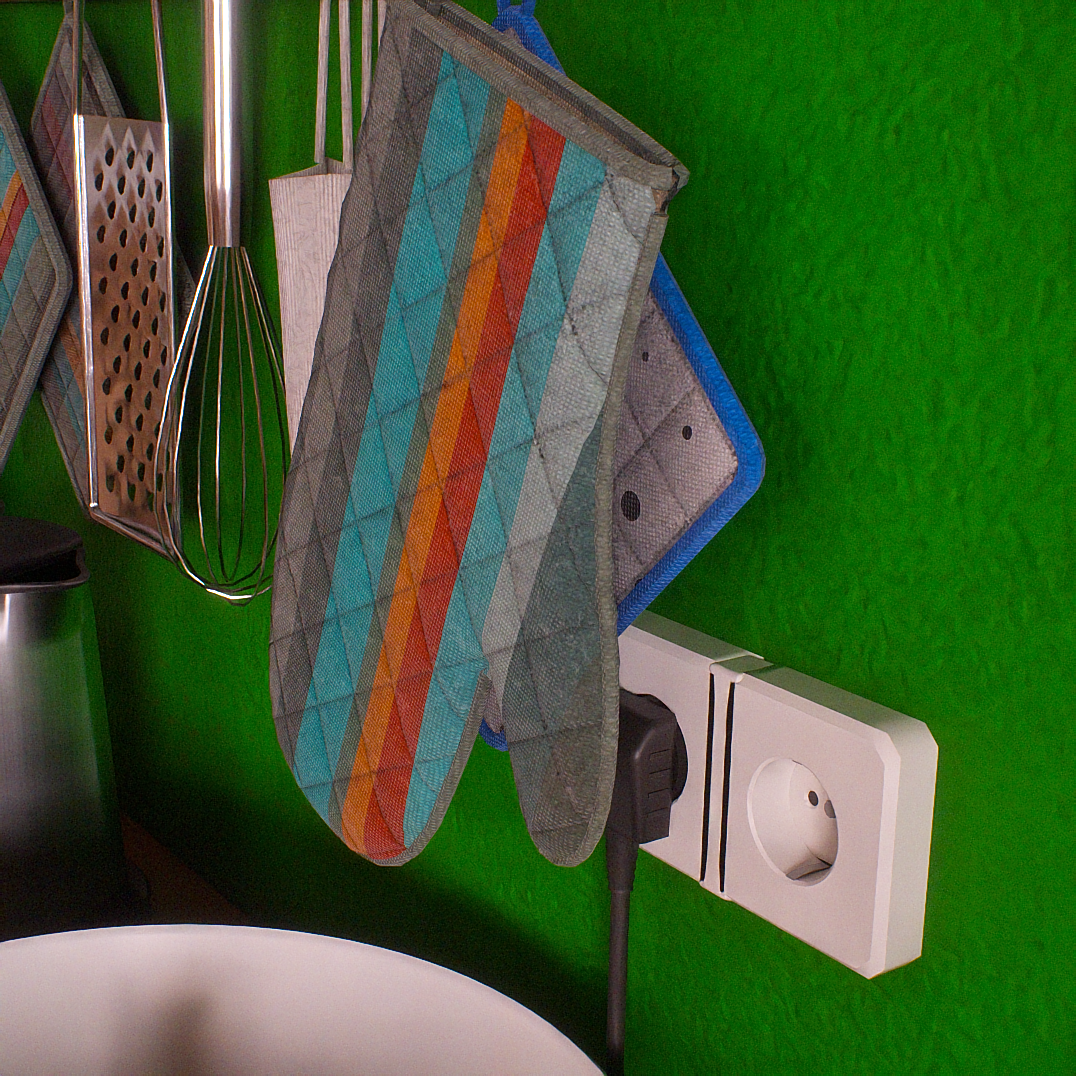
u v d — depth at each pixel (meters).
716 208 0.579
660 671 0.606
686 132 0.586
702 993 0.642
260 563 0.820
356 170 0.624
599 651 0.554
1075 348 0.472
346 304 0.639
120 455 0.895
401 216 0.601
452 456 0.595
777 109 0.551
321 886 0.882
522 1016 0.651
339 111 0.766
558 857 0.587
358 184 0.622
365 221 0.620
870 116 0.520
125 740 1.071
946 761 0.530
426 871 0.794
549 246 0.537
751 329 0.574
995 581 0.505
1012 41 0.476
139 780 1.061
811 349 0.553
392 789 0.657
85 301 0.893
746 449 0.534
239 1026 0.697
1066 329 0.474
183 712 0.994
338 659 0.678
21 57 1.058
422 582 0.620
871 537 0.543
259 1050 0.694
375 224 0.615
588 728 0.560
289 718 0.716
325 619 0.682
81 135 0.873
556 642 0.560
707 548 0.606
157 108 0.914
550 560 0.558
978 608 0.512
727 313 0.582
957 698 0.523
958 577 0.517
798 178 0.547
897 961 0.544
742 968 0.622
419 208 0.592
